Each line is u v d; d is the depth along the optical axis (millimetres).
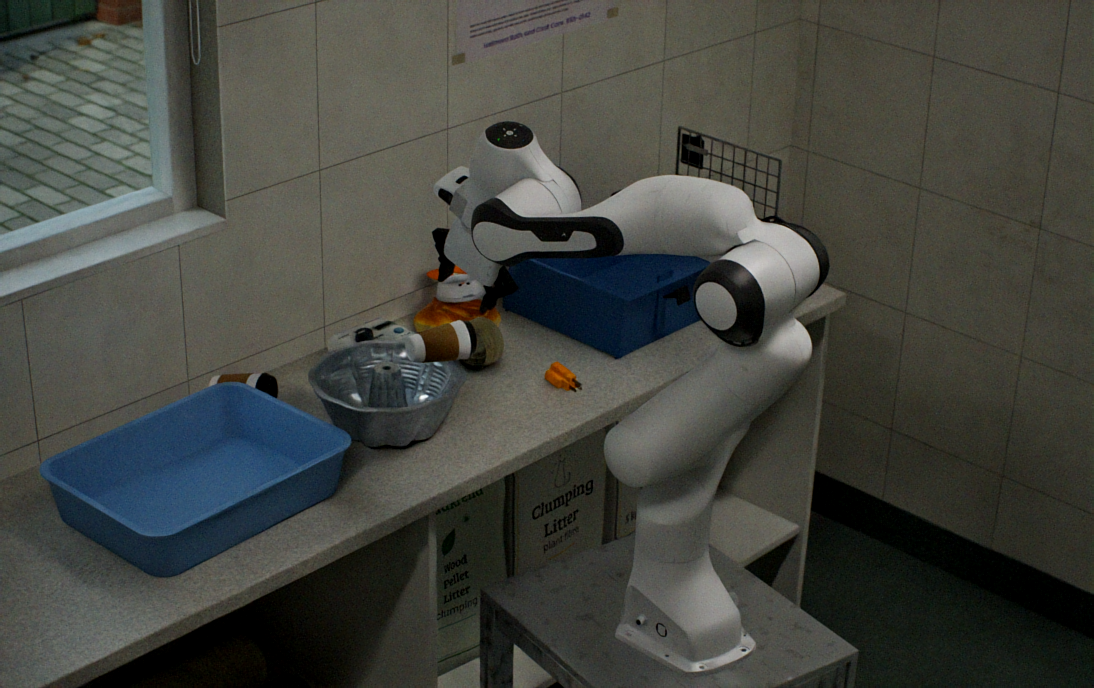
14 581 2648
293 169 3149
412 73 3278
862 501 4410
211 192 3085
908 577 4277
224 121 3002
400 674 3159
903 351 4190
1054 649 4027
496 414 3141
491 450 3032
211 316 3124
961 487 4197
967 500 4197
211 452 2992
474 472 2968
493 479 2996
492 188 2748
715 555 3063
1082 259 3785
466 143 3441
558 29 3517
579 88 3622
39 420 2925
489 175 2732
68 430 2975
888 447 4310
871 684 3906
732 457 3944
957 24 3811
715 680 2757
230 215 3080
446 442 3051
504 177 2730
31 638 2525
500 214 2652
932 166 3973
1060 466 3988
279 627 3386
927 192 4004
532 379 3257
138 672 3270
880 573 4290
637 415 2673
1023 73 3740
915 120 3964
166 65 2976
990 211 3906
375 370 3029
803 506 3847
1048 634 4078
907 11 3886
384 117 3265
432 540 2982
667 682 2750
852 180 4135
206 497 2868
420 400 3133
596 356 3342
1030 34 3698
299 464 2959
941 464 4216
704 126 3962
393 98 3265
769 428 3844
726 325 2453
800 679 2774
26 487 2883
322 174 3202
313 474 2823
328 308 3322
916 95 3941
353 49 3156
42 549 2727
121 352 3005
